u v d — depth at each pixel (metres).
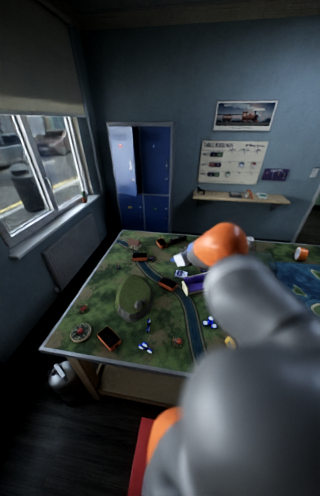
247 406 0.138
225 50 2.009
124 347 0.892
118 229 3.607
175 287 1.197
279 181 2.670
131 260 1.448
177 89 2.260
